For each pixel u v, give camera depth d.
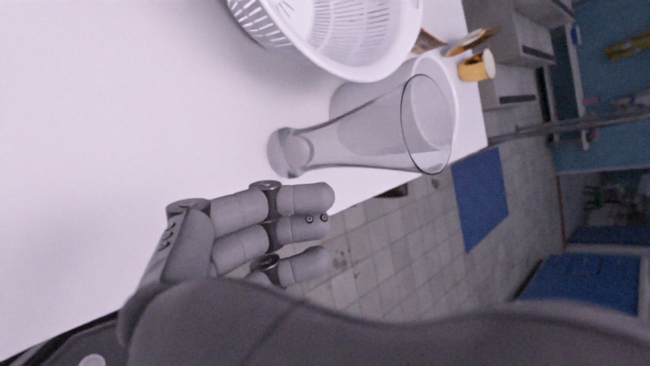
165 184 0.321
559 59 4.010
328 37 0.437
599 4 3.665
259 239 0.151
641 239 4.069
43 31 0.261
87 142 0.279
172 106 0.330
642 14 3.500
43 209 0.254
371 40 0.415
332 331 0.052
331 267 1.491
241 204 0.135
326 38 0.436
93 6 0.286
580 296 2.575
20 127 0.247
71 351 0.637
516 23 1.896
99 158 0.285
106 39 0.293
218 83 0.365
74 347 0.641
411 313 1.876
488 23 1.991
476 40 0.720
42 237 0.252
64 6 0.271
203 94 0.353
